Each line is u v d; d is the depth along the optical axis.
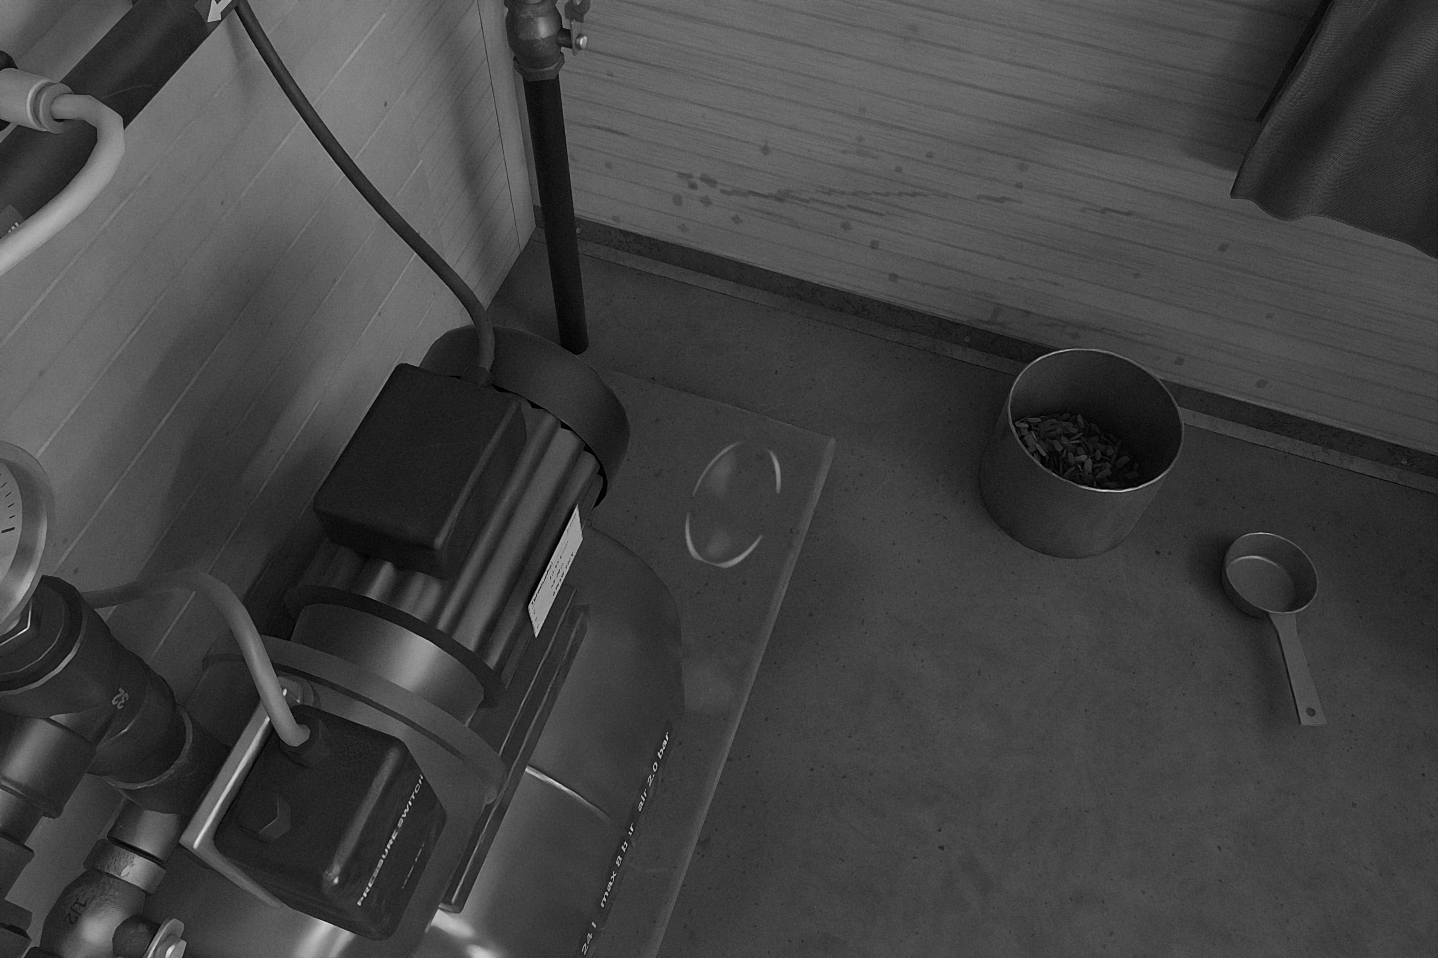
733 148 1.224
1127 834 1.059
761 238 1.319
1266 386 1.241
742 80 1.148
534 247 1.419
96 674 0.375
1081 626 1.167
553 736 0.770
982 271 1.246
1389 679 1.143
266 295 0.850
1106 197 1.114
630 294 1.383
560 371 0.694
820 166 1.204
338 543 0.619
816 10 1.056
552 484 0.678
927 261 1.261
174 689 0.889
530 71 0.998
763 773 1.083
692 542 1.152
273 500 0.944
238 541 0.912
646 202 1.335
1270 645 1.159
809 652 1.147
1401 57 0.829
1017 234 1.188
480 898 0.715
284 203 0.840
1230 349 1.216
